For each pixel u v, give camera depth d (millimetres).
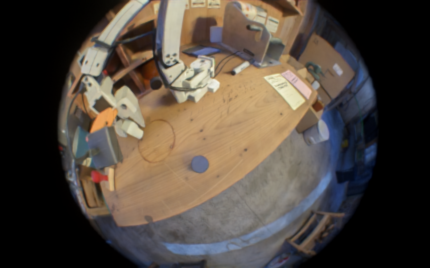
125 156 163
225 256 457
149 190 141
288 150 1091
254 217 756
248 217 760
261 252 443
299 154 1067
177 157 175
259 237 606
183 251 463
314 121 861
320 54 546
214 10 263
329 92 726
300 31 644
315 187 832
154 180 152
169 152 178
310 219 517
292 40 748
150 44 195
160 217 119
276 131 205
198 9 229
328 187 772
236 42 317
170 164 168
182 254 424
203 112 217
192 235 630
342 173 652
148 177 153
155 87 191
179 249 475
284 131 206
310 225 446
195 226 696
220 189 155
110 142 59
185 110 218
